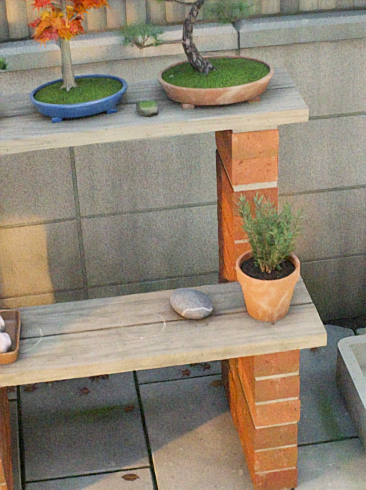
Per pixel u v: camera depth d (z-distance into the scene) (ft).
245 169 7.160
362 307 9.475
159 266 8.930
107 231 8.684
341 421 8.390
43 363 6.918
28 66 7.808
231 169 7.172
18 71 7.866
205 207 8.706
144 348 7.010
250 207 7.323
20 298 8.886
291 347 7.072
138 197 8.567
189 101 6.984
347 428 8.317
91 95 6.928
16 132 6.842
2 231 8.537
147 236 8.764
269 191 7.281
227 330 7.137
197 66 7.034
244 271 7.133
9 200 8.404
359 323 9.446
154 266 8.923
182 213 8.703
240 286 7.563
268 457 7.582
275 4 7.995
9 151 6.800
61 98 6.911
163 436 8.335
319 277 9.235
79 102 6.875
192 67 7.139
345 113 8.467
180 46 7.908
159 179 8.512
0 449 7.198
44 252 8.696
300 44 8.095
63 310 7.407
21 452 8.263
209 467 8.023
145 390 8.814
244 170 7.163
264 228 6.820
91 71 7.954
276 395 7.303
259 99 7.061
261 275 7.079
